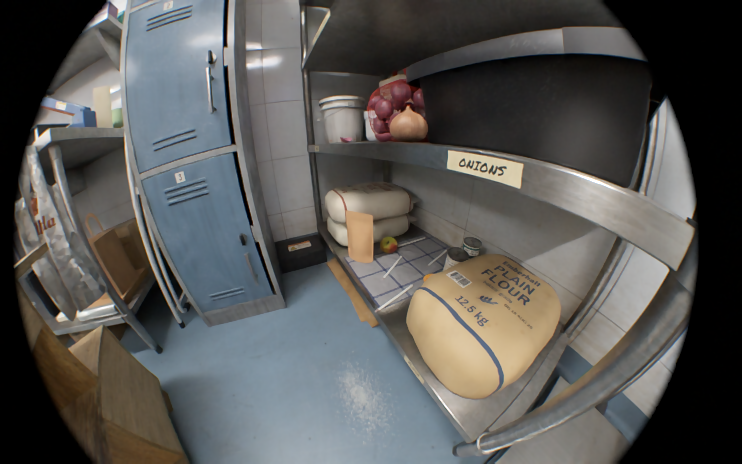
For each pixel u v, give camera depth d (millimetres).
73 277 194
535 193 122
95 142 273
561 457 128
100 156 417
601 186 68
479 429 235
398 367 542
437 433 344
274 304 761
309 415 413
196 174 446
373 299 597
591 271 310
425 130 306
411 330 449
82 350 149
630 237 52
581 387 81
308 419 402
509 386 295
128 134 286
